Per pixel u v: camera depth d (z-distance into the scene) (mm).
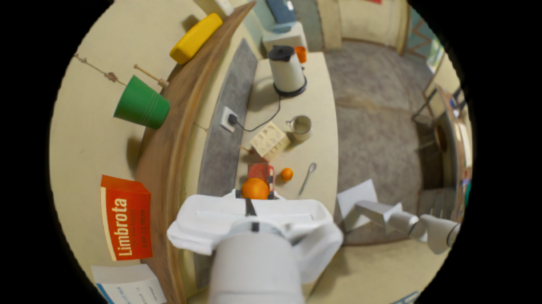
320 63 586
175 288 99
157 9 120
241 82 616
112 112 149
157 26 166
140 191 139
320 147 500
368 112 1153
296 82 524
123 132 187
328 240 78
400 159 885
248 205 157
